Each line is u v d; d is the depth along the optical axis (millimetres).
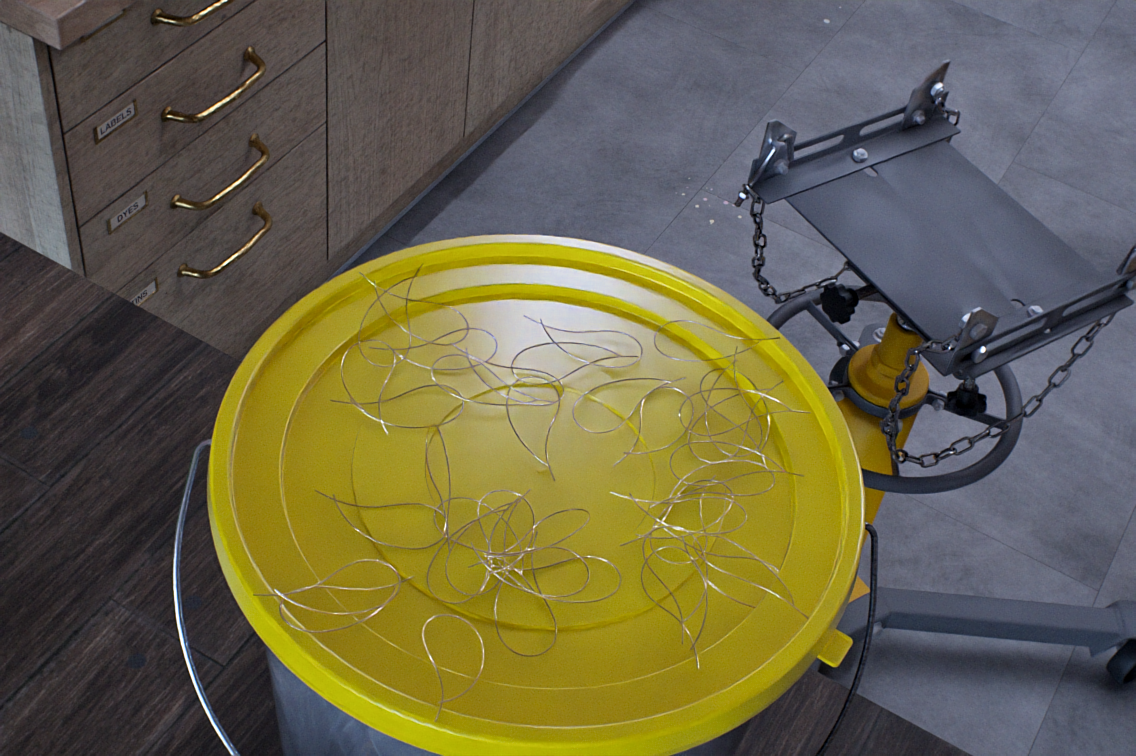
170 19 1797
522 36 2741
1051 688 2239
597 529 749
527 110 3036
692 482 774
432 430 780
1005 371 1937
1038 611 2206
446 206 2819
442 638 699
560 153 2955
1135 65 3357
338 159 2348
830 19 3360
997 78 3271
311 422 778
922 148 1841
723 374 829
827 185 1775
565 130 3005
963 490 2479
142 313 1325
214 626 1122
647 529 751
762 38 3285
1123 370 2705
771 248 2830
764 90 3159
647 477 775
